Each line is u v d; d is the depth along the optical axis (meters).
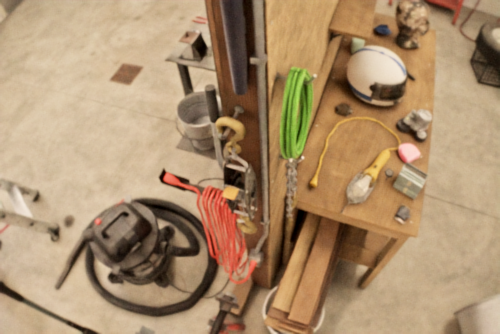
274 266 2.008
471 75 3.095
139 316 2.159
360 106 1.759
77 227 2.501
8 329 2.097
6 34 4.000
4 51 3.788
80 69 3.403
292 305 1.593
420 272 2.192
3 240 2.463
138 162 2.762
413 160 1.583
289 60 0.911
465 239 2.274
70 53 3.569
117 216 1.855
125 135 2.907
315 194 1.526
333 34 1.567
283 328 1.646
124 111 3.045
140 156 2.790
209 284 2.213
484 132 2.736
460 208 2.400
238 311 2.072
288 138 0.869
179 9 3.800
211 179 2.648
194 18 3.681
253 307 2.165
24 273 2.320
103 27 3.759
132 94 3.145
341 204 1.495
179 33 3.557
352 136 1.667
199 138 2.137
